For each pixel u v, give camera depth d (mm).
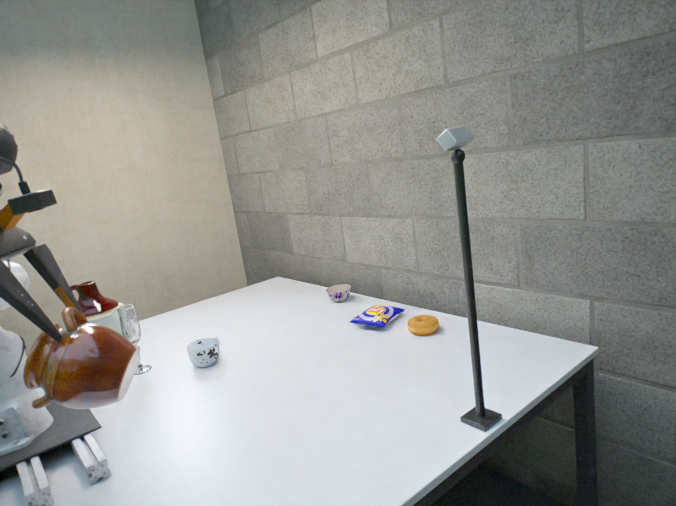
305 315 1773
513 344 1305
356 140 1819
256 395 1227
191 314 1982
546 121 1251
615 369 1266
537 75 1240
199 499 873
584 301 1287
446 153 1519
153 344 1698
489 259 1489
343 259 2058
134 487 932
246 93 2336
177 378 1393
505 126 1342
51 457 1076
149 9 2381
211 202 2657
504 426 971
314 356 1410
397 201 1731
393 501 801
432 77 1489
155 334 1800
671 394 1173
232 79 2406
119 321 1519
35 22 2090
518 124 1311
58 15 2142
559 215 1284
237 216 2717
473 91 1392
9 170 787
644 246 1142
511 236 1410
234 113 2469
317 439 1004
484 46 1333
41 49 2111
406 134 1625
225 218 2715
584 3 1116
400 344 1408
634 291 1184
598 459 1367
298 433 1035
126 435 1124
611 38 1090
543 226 1327
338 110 1859
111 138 2316
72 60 2189
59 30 2149
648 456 1255
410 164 1643
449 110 1471
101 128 2286
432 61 1475
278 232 2416
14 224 686
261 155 2365
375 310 1587
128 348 720
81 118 2230
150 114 2421
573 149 1215
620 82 1098
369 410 1085
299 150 2114
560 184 1262
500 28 1285
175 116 2500
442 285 1662
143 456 1031
